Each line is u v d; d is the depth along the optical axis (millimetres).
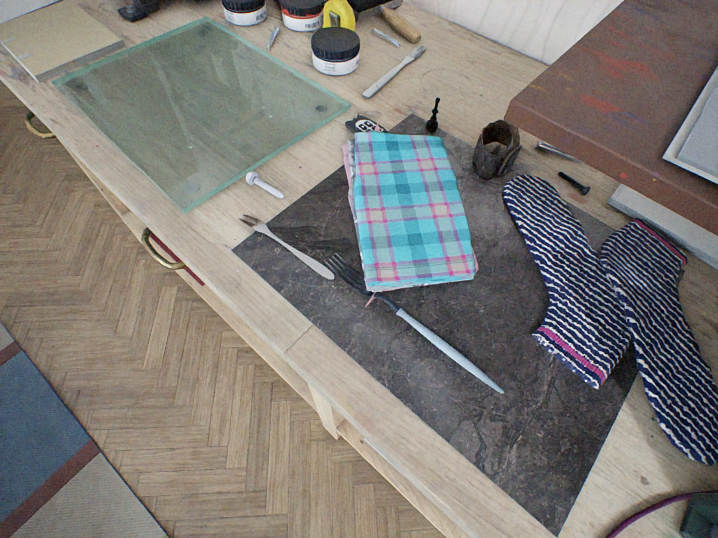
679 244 441
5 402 1112
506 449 318
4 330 1229
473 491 303
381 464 879
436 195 445
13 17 652
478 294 395
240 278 398
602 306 383
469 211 454
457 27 689
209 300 1083
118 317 1277
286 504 1015
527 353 363
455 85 592
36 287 1324
